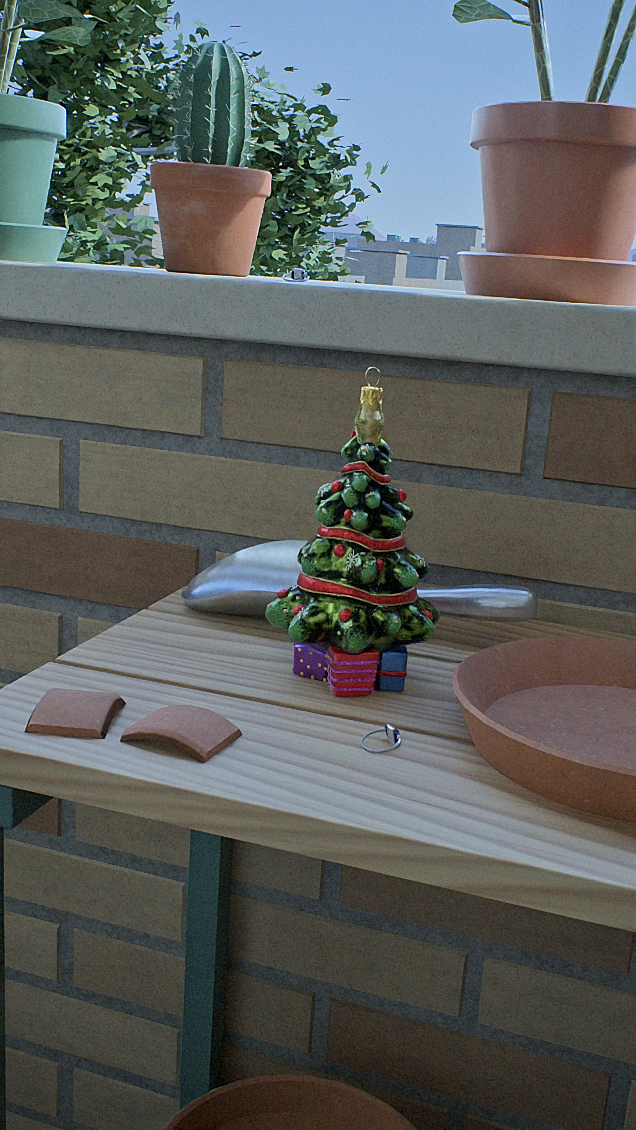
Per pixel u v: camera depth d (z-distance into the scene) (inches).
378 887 32.42
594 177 27.62
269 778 18.80
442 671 24.43
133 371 31.17
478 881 16.91
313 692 22.71
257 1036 35.03
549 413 27.91
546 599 29.01
